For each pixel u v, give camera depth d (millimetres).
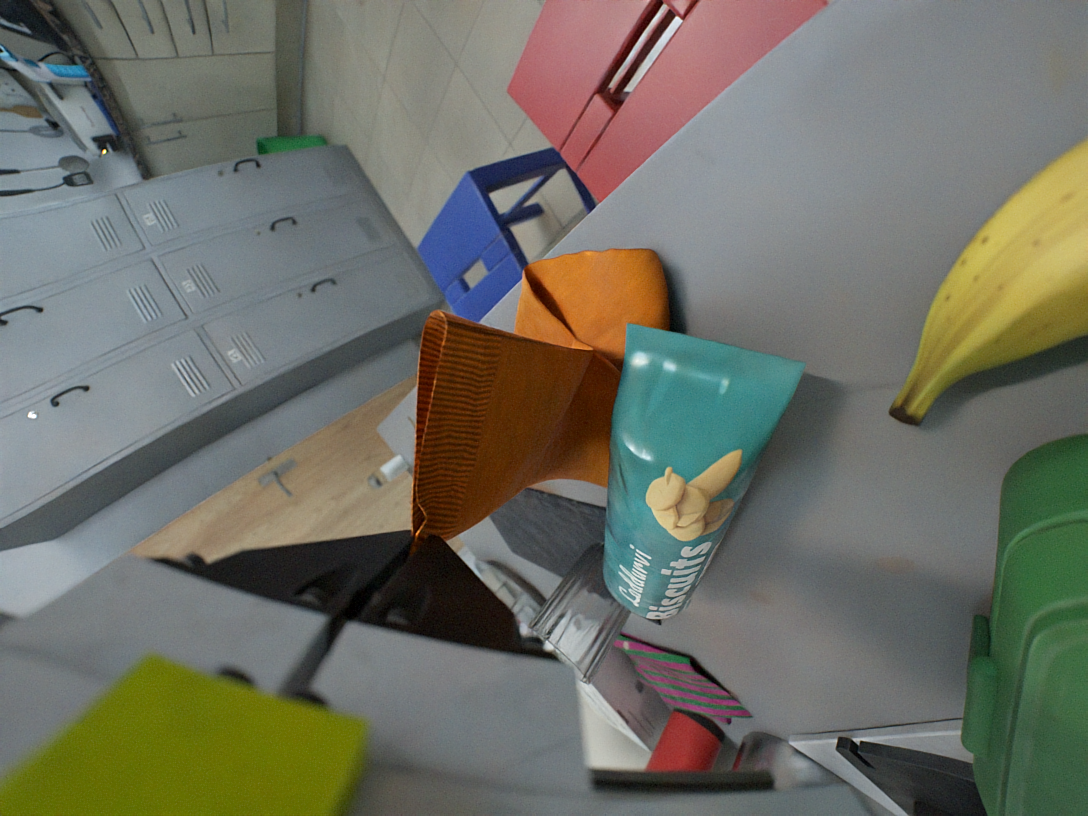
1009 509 81
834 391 124
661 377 134
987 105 61
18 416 696
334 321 1268
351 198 1400
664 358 134
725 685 326
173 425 925
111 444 821
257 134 1443
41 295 758
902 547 135
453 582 84
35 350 737
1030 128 58
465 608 72
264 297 1141
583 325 185
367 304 1355
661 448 121
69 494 763
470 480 128
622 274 138
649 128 328
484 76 857
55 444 737
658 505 130
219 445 1302
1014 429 88
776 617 217
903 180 80
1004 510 85
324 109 1397
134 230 927
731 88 95
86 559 967
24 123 1025
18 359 711
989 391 89
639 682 468
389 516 1517
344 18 1021
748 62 247
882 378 111
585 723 581
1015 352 66
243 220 1137
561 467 214
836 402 126
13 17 745
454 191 555
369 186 1467
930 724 166
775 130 94
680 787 52
